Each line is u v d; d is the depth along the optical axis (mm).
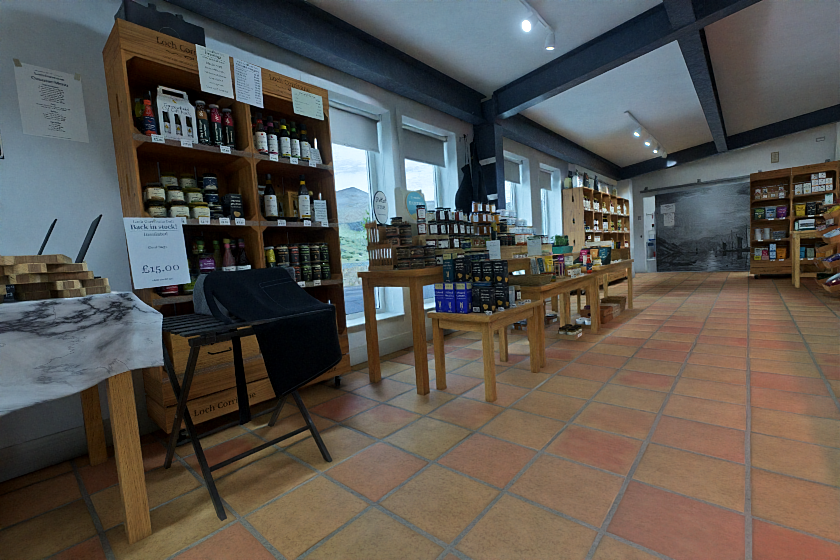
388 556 1000
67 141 1664
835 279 4167
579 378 2250
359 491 1290
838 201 4561
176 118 1703
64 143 1656
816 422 1544
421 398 2099
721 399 1823
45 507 1322
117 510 1277
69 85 1667
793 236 5524
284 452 1600
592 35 3163
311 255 2237
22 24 1561
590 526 1060
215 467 1279
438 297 2149
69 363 989
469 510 1157
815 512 1052
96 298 1030
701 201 8509
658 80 4200
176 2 1897
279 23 2258
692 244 8698
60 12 1647
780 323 3261
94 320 1028
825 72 4684
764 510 1073
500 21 2810
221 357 1825
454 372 2522
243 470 1476
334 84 2730
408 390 2245
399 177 3247
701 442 1452
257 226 1944
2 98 1519
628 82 4137
